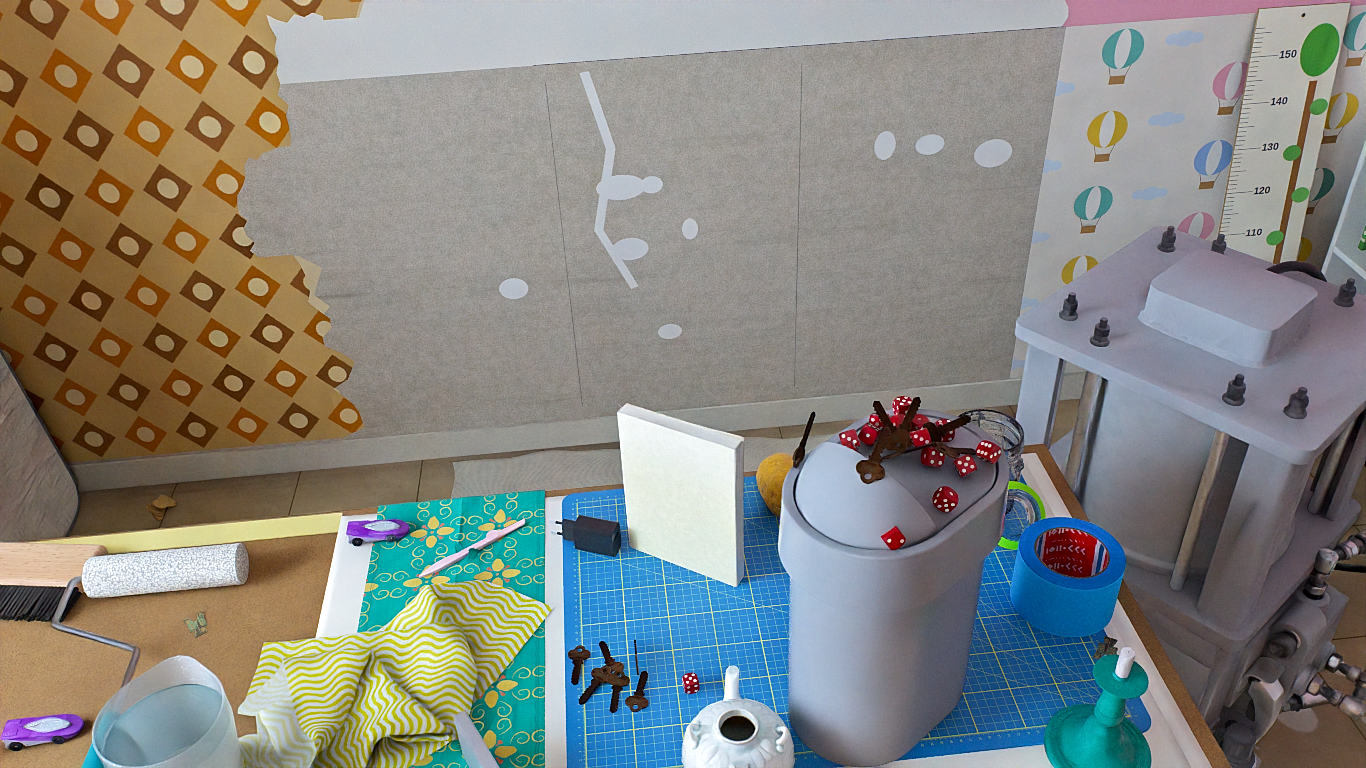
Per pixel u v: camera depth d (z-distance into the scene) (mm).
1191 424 1585
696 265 2574
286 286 2499
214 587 1365
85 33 2143
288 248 2447
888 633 1007
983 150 2478
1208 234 2664
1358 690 1743
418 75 2255
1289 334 1590
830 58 2321
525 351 2663
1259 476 1503
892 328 2731
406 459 2804
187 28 2157
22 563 1379
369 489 2729
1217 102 2467
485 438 2791
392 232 2449
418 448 2788
